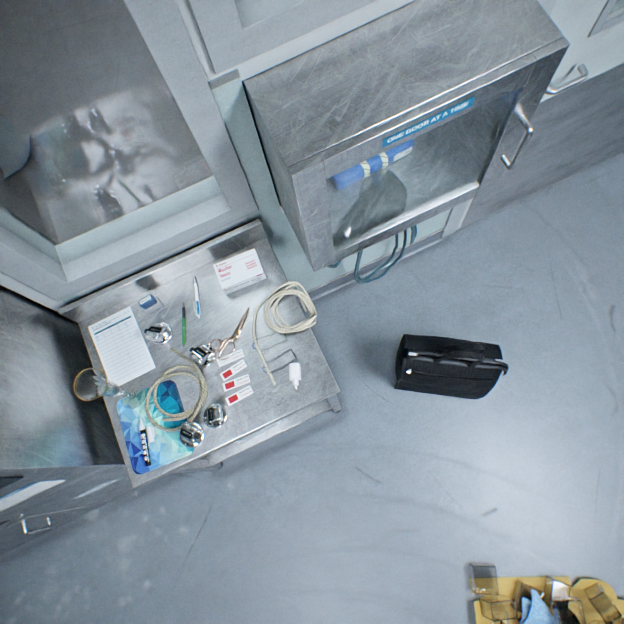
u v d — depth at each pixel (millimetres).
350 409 2354
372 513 2229
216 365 1540
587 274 2422
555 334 2361
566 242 2472
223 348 1539
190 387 1530
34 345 1402
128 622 2206
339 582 2170
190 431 1434
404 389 2317
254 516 2269
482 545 2159
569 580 2093
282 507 2269
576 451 2223
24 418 1209
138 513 2319
